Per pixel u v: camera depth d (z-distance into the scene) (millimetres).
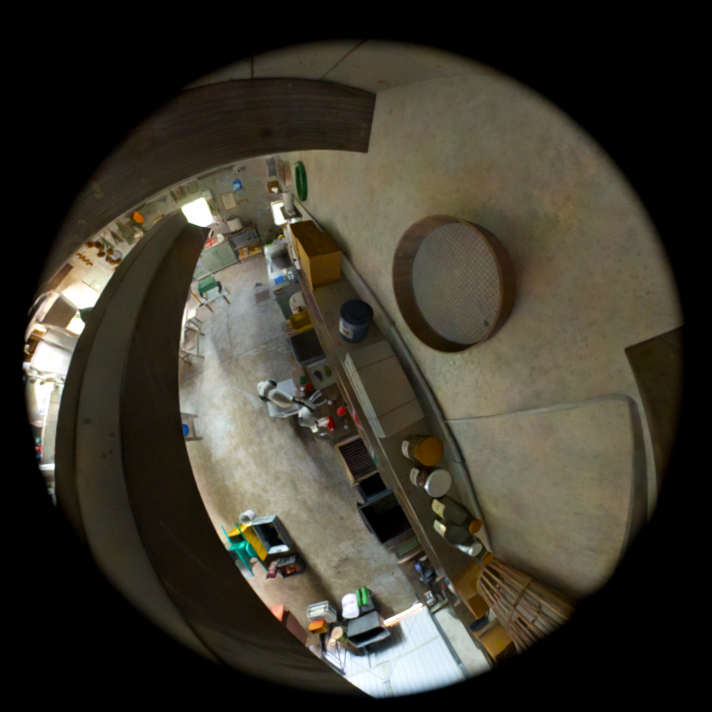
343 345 705
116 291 53
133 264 68
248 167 1576
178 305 129
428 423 630
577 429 117
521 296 175
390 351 606
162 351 101
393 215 343
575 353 114
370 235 487
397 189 272
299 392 1693
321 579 1316
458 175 143
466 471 451
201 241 185
